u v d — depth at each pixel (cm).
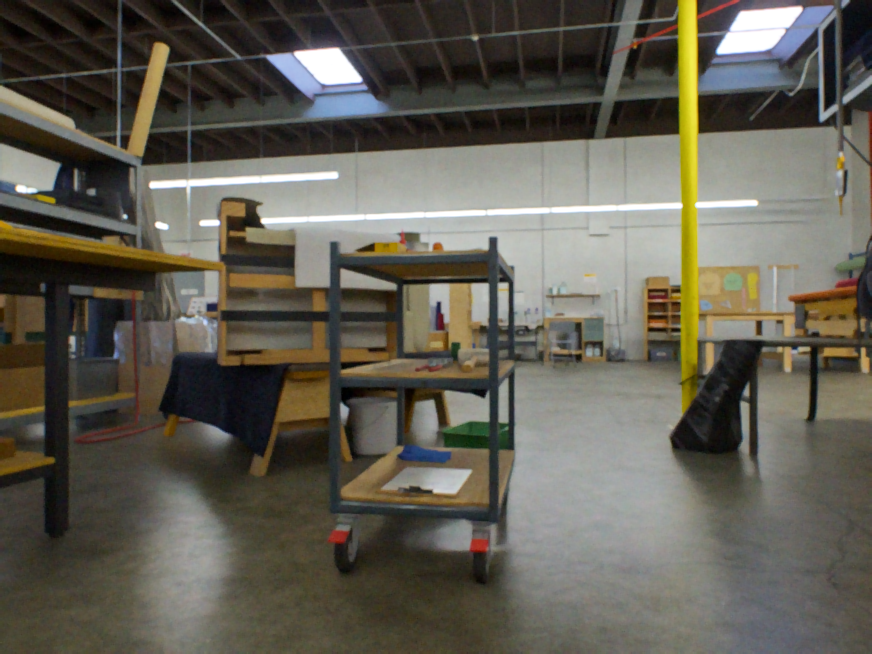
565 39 929.7
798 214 1186.1
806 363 1109.4
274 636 129.0
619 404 521.3
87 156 429.1
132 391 467.8
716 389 314.5
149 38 903.3
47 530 189.5
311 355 286.7
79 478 265.5
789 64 965.1
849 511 215.2
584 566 166.8
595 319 1195.5
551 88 1039.3
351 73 1112.1
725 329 1208.9
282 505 225.1
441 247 166.9
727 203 1088.0
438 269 202.0
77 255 179.4
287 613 139.5
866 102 196.9
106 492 242.8
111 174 437.2
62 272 191.5
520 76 1039.9
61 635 129.0
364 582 156.6
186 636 128.9
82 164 444.6
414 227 1328.2
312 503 227.7
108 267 209.0
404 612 140.0
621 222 1247.8
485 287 1298.3
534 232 1280.3
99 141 396.0
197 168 1426.2
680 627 132.4
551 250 1273.4
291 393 278.2
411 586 154.2
